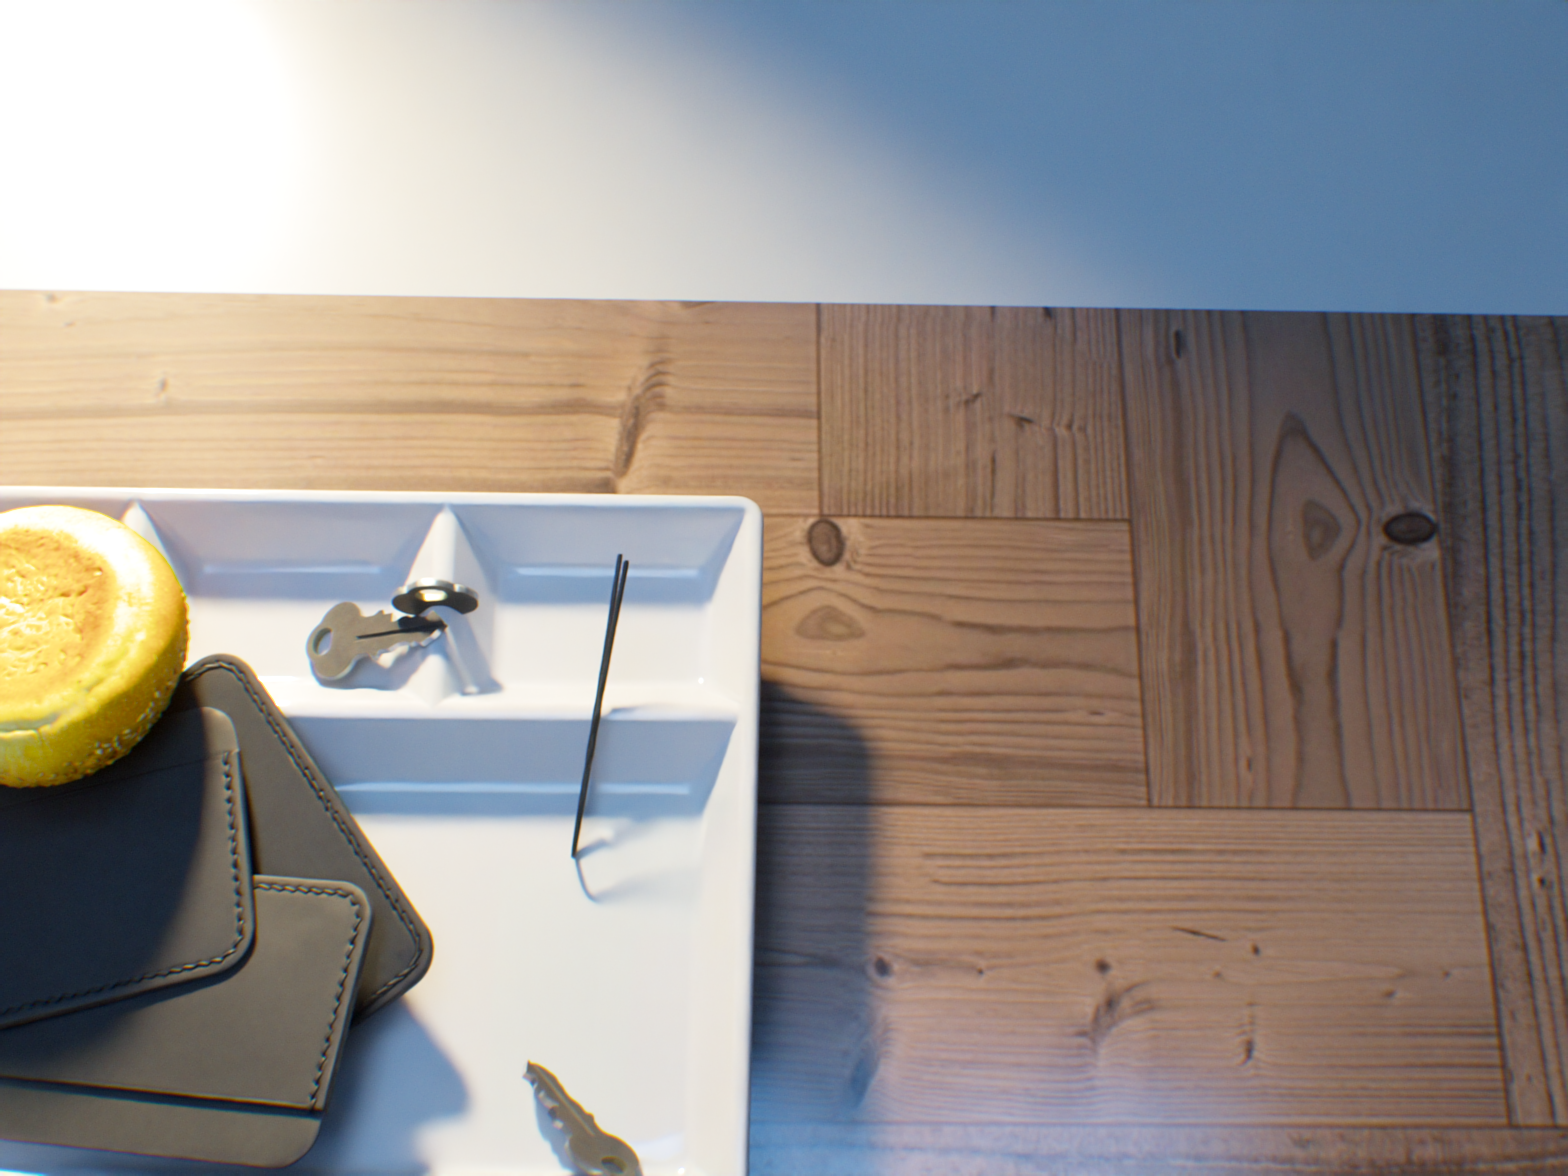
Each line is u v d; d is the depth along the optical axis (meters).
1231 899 0.752
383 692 0.745
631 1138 0.699
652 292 0.827
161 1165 0.696
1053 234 0.841
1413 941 0.748
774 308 0.826
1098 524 0.799
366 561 0.767
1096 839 0.758
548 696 0.742
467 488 0.796
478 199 0.839
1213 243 0.842
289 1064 0.678
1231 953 0.745
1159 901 0.751
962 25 0.873
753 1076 0.726
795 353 0.819
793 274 0.832
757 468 0.802
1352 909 0.752
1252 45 0.874
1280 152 0.857
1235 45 0.874
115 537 0.720
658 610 0.761
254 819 0.718
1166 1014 0.737
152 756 0.721
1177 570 0.793
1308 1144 0.724
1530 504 0.807
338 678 0.749
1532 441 0.816
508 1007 0.714
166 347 0.812
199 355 0.812
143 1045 0.690
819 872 0.751
